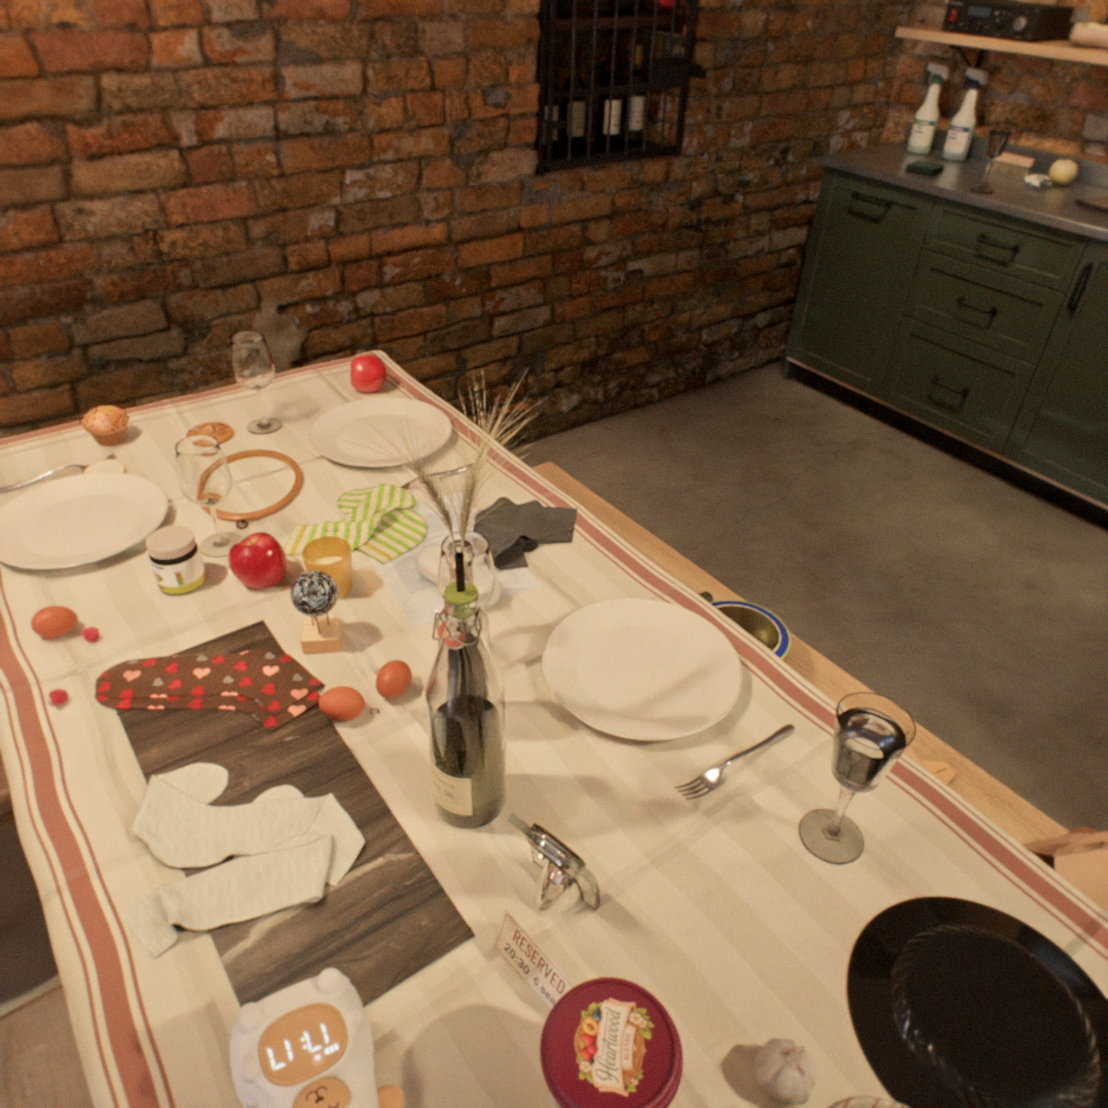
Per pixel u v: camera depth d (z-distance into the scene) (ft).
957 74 10.429
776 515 9.284
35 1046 3.387
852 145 11.236
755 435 10.719
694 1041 2.566
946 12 9.439
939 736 6.815
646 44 9.496
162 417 5.531
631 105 9.335
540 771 3.355
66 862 2.948
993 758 6.652
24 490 4.809
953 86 10.553
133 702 3.548
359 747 3.420
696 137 9.585
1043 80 9.706
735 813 3.227
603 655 3.858
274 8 6.510
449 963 2.731
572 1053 2.186
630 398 11.025
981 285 9.301
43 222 6.315
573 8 7.931
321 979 2.349
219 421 5.523
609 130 8.818
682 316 10.972
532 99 8.165
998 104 10.181
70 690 3.612
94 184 6.412
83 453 5.150
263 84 6.731
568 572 4.376
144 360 7.300
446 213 8.237
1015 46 8.964
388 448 5.271
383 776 3.310
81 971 2.656
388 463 5.036
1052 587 8.423
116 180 6.474
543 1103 2.418
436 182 8.016
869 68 10.717
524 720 3.564
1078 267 8.436
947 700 7.137
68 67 5.958
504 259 8.902
